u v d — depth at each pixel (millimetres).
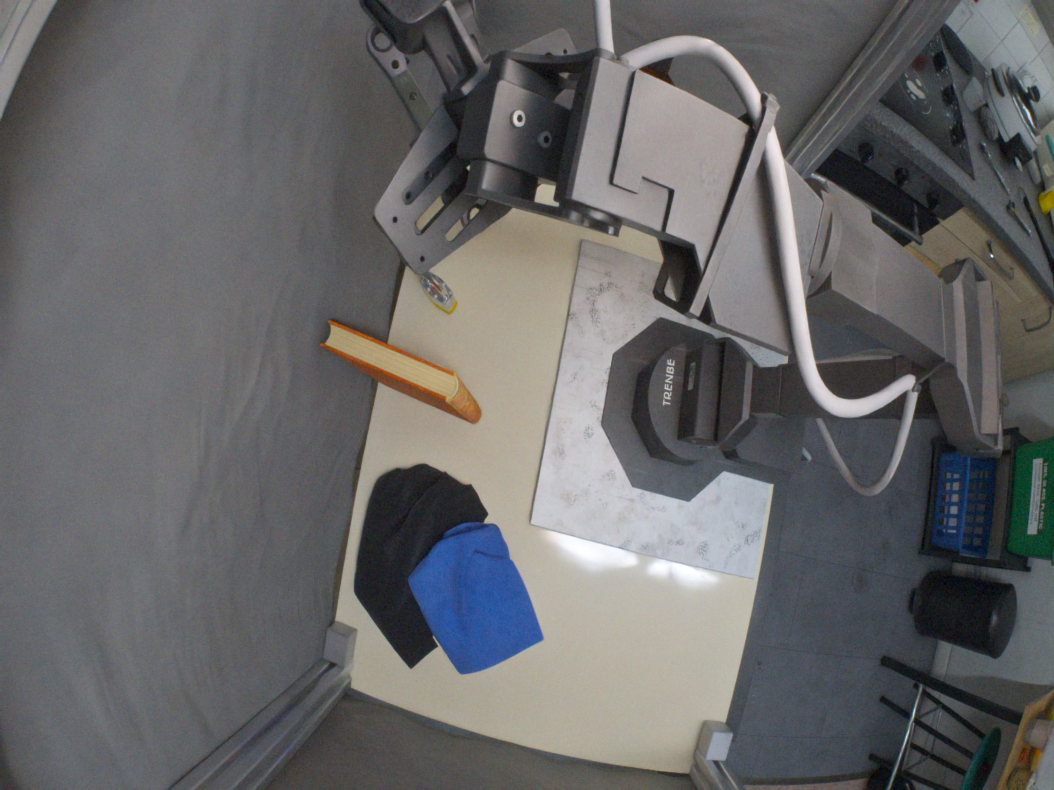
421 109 318
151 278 209
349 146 416
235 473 336
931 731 1055
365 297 537
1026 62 509
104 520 191
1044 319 792
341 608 603
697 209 151
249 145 269
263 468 381
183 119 198
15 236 102
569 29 575
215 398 293
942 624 1241
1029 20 352
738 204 147
